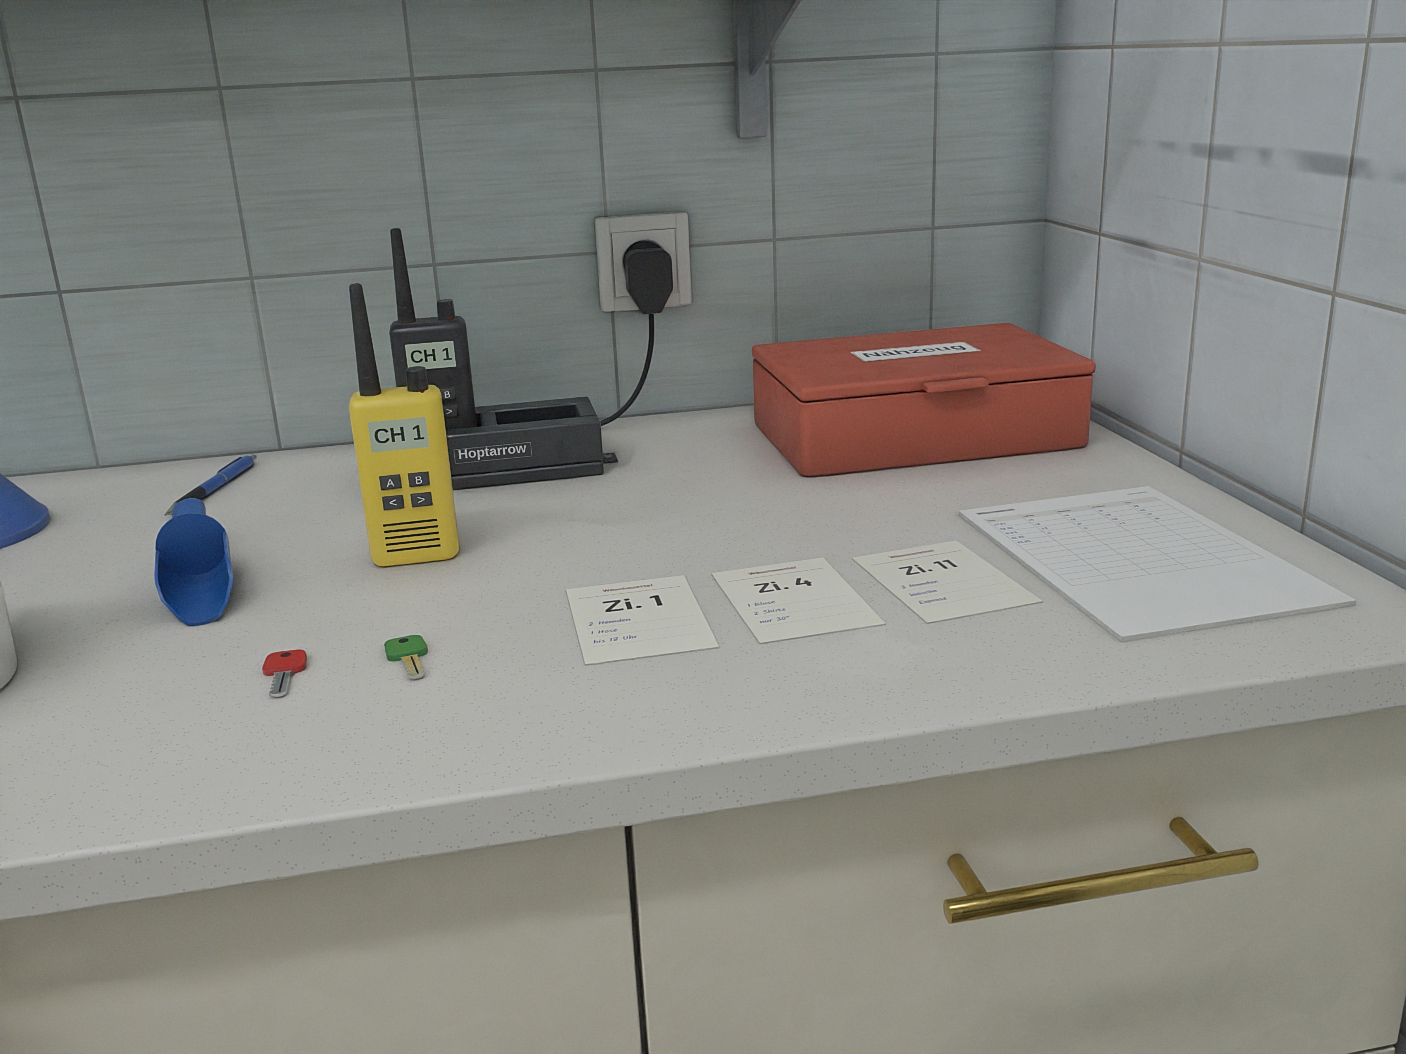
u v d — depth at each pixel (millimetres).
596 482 971
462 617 746
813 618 721
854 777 603
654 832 614
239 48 980
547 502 932
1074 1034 718
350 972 606
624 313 1112
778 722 614
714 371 1147
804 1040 679
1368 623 687
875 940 665
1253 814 689
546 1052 646
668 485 957
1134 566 766
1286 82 812
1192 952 715
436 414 797
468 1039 634
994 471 955
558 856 608
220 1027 602
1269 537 809
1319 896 720
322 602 776
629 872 643
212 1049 605
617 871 618
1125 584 741
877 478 951
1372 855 717
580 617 736
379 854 565
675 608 742
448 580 800
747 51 1044
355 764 594
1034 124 1129
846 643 692
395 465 800
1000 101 1116
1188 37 911
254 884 580
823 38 1067
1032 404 974
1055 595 739
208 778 588
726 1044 669
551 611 748
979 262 1163
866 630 706
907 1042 694
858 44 1074
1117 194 1031
